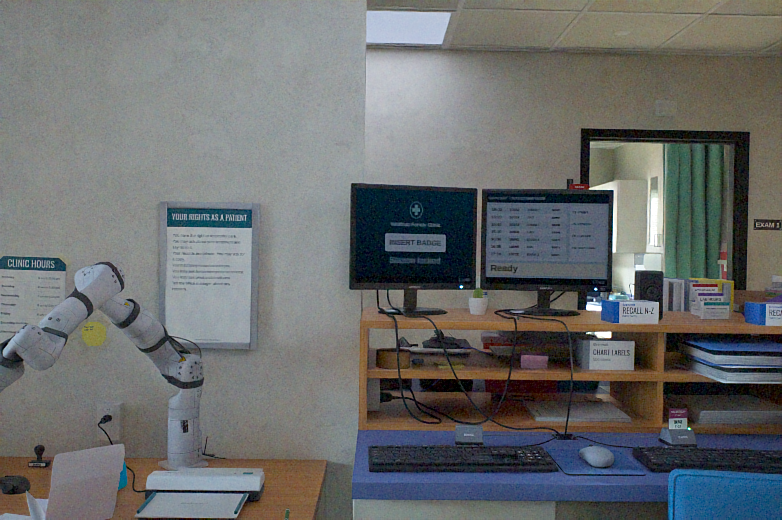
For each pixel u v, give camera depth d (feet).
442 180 13.586
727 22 11.778
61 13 7.215
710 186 17.052
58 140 7.229
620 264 24.963
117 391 7.270
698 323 6.710
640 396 7.035
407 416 6.790
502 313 7.459
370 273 7.139
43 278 7.231
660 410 6.629
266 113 7.270
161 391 7.279
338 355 7.314
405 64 13.546
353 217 7.085
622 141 13.765
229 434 7.299
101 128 7.237
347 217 7.300
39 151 7.226
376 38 12.911
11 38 7.207
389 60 13.539
